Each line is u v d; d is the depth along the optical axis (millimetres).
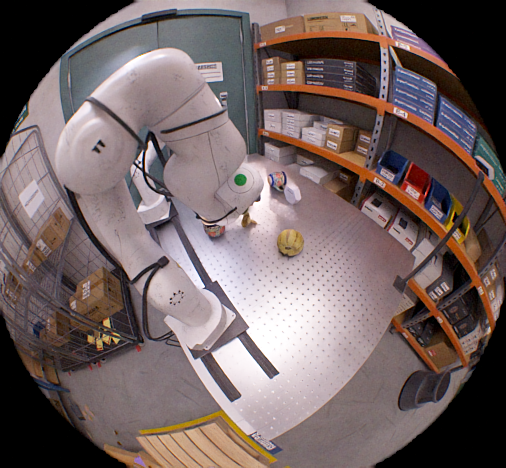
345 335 365
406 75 175
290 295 471
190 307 242
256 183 255
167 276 190
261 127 1192
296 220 685
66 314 327
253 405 258
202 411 619
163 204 669
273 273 526
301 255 566
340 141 738
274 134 1101
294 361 338
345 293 454
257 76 834
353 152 854
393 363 662
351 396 595
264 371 306
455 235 316
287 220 687
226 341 358
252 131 1261
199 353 334
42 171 331
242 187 250
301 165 1349
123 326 854
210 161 169
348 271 506
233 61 731
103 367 682
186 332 309
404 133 595
